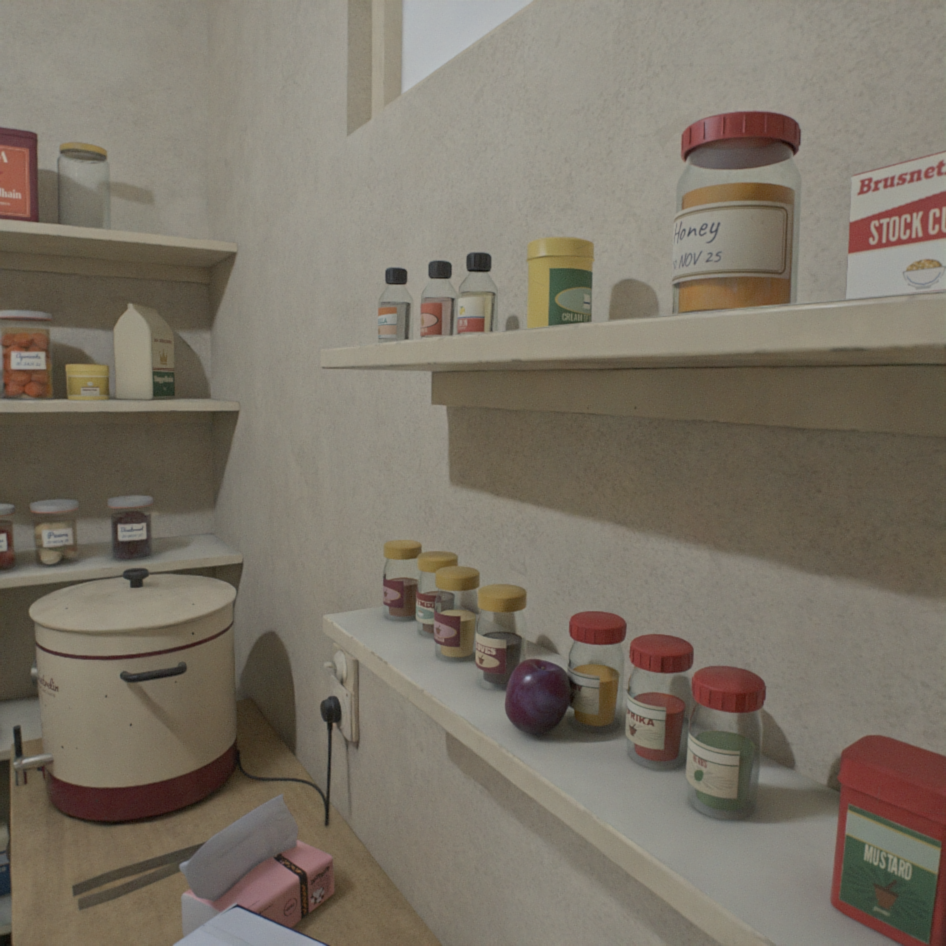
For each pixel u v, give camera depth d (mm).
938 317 275
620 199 645
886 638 461
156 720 1238
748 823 452
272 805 1047
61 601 1287
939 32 415
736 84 537
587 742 557
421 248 956
